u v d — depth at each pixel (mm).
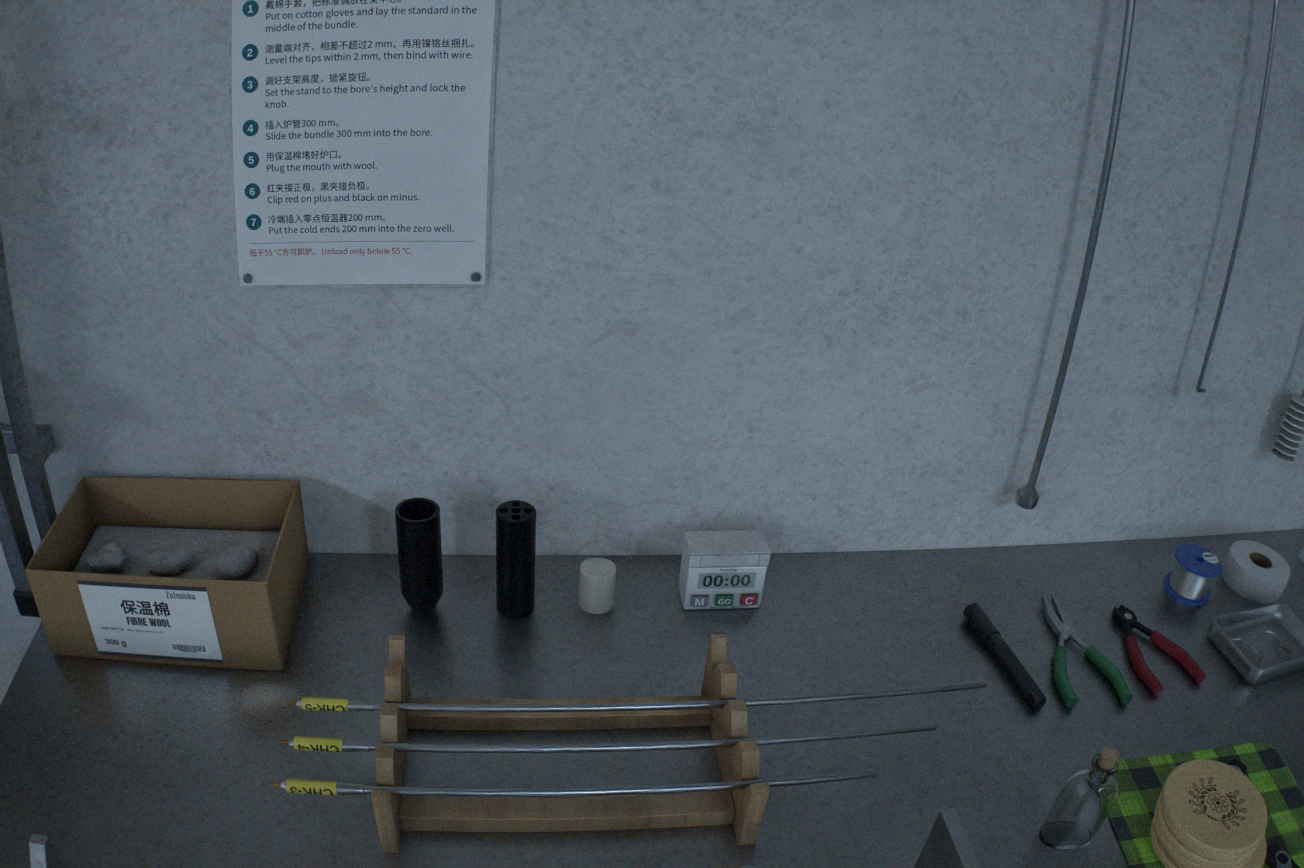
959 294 828
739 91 724
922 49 718
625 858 608
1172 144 774
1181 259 833
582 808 627
